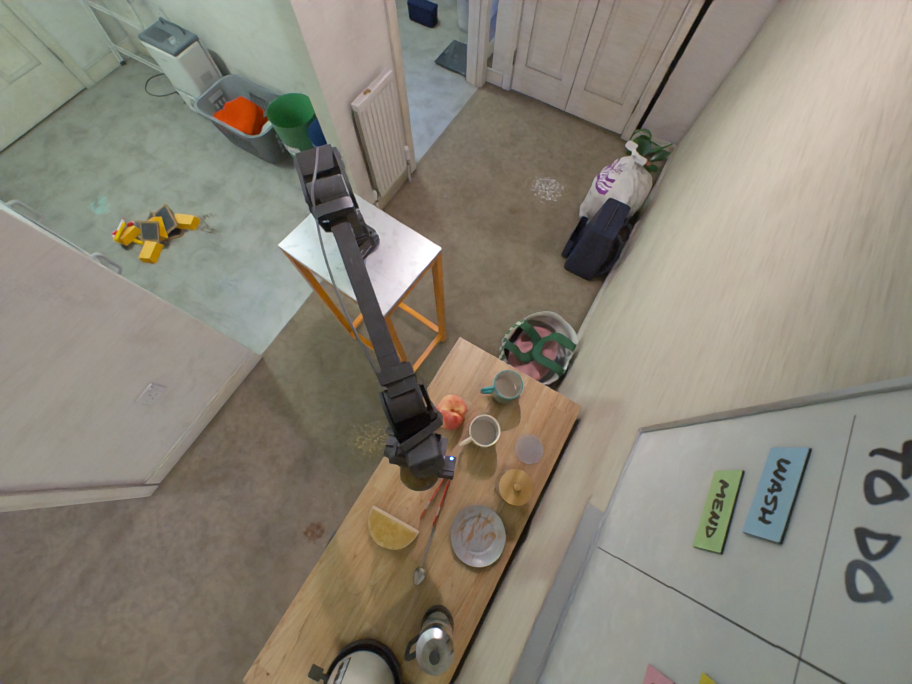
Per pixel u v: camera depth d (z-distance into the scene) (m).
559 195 2.421
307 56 1.392
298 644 0.868
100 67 2.725
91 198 2.394
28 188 2.418
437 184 2.447
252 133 2.329
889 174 0.407
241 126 2.299
